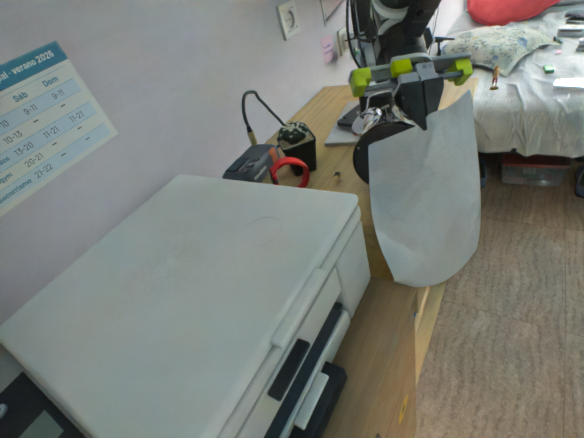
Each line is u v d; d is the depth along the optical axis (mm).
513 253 1285
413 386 660
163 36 575
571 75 1325
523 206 1453
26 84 421
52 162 462
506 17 1984
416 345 1026
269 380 294
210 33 659
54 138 459
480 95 1404
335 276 379
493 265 1269
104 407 268
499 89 1401
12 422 298
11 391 326
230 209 444
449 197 453
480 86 1459
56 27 439
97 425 257
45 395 312
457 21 2330
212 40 667
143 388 272
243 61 750
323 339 393
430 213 456
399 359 475
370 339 434
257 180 671
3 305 438
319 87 1051
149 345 305
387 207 471
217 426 239
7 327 377
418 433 921
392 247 483
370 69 420
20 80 415
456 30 2143
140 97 559
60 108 459
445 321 1151
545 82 1348
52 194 470
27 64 418
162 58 581
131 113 550
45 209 465
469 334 1094
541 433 845
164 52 582
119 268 408
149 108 576
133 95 548
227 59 709
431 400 976
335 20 1069
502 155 1555
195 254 390
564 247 1244
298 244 357
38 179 451
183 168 659
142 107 565
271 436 327
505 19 1994
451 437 893
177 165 646
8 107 409
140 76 552
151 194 607
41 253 469
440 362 1052
